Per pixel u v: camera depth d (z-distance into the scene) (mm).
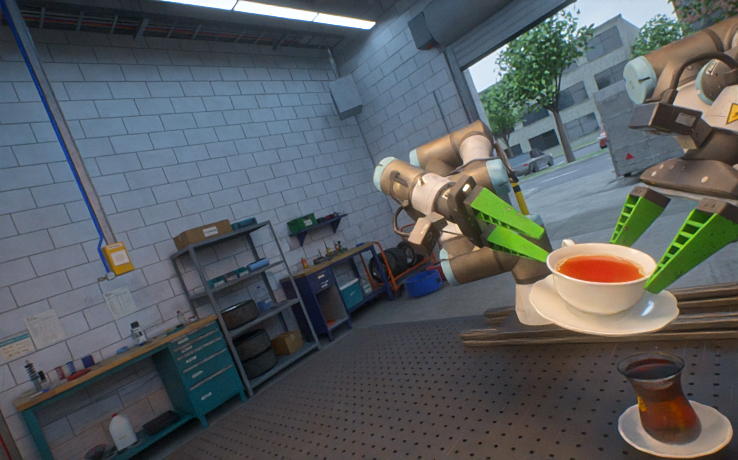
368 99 6513
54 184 3673
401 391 812
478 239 590
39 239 3507
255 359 4088
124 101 4264
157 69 4602
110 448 3480
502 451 530
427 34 5182
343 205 6134
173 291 4172
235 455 816
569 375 642
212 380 3640
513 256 790
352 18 5522
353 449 671
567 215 6866
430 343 1010
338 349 1261
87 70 4083
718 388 493
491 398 663
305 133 5934
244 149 5149
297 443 766
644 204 454
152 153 4341
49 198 3623
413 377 855
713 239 348
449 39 5181
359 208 6361
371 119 6593
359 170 6564
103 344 3653
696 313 677
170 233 4280
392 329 1250
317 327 4822
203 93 4928
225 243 4682
